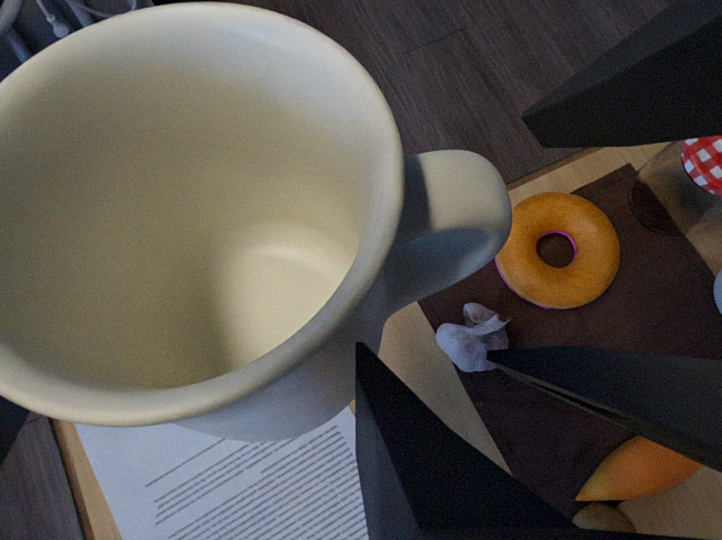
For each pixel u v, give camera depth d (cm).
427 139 132.5
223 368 16.7
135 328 14.7
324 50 10.2
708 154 39.7
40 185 11.1
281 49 10.7
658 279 47.4
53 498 113.3
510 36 139.4
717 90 8.9
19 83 10.3
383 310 14.3
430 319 47.1
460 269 13.5
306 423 14.0
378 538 7.9
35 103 10.5
